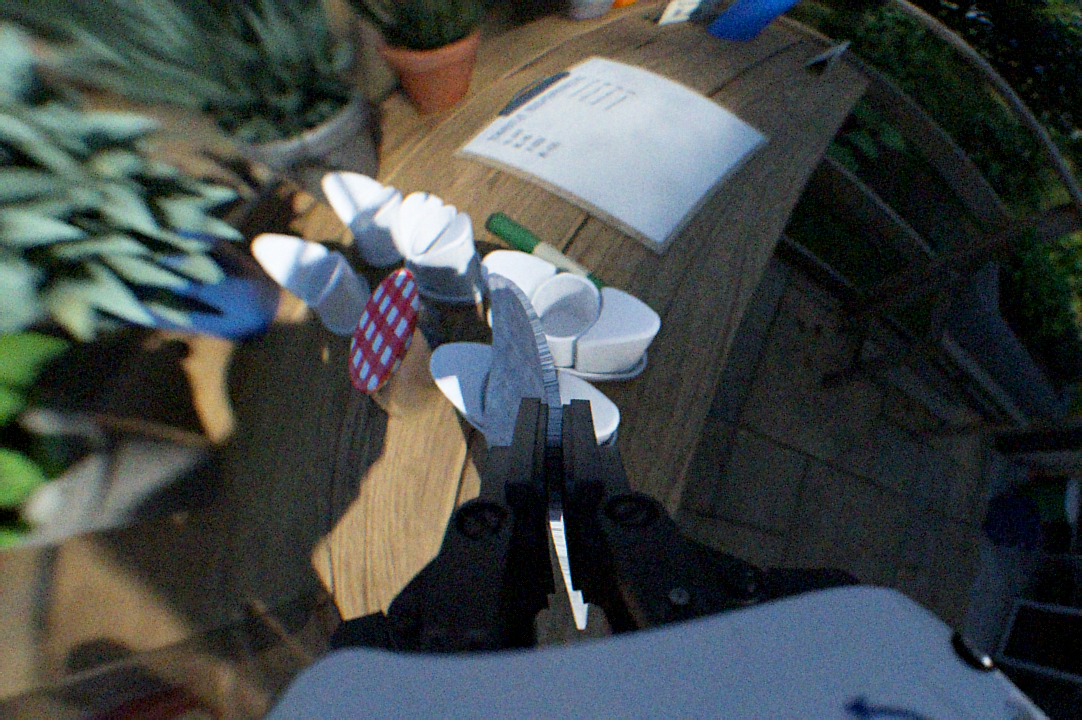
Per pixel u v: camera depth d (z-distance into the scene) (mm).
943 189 2172
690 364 273
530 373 128
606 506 55
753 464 1181
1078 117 2665
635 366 229
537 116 129
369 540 91
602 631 224
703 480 1071
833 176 845
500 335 119
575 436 63
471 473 167
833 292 1383
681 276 264
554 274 156
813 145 350
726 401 1121
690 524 1041
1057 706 1886
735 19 194
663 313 256
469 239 101
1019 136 1606
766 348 1213
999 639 2353
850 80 398
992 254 943
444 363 104
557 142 161
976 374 1029
